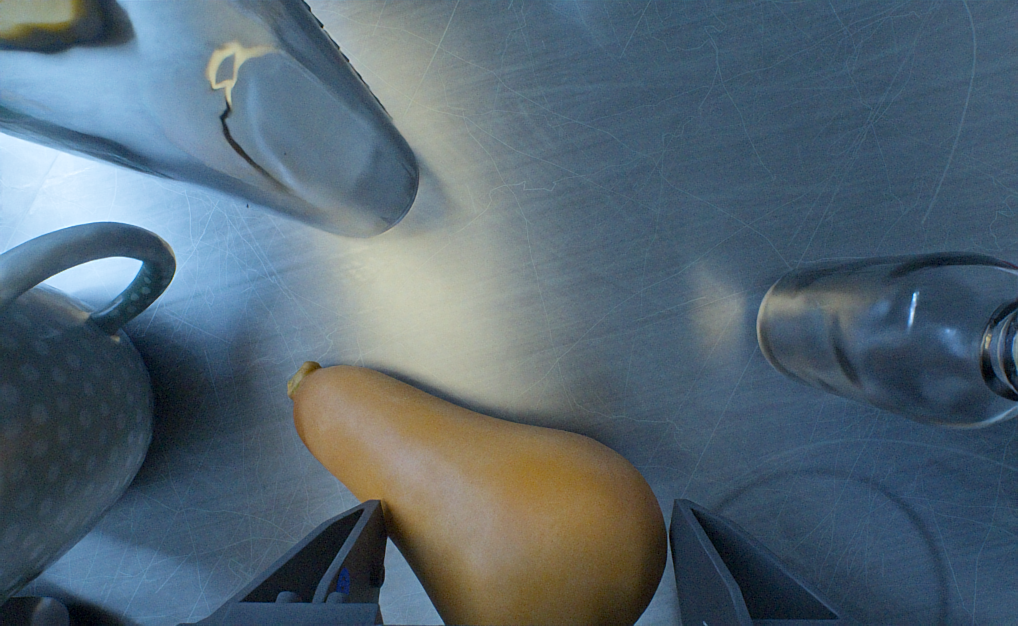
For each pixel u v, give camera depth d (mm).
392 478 148
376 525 143
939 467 189
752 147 185
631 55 184
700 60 184
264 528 194
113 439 152
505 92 186
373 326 190
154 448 194
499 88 186
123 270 191
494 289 189
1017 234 185
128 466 163
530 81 185
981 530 190
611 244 187
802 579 118
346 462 157
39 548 132
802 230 186
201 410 193
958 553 190
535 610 125
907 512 190
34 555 131
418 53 186
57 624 192
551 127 186
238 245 190
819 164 185
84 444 139
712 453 190
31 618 190
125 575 196
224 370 192
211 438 193
